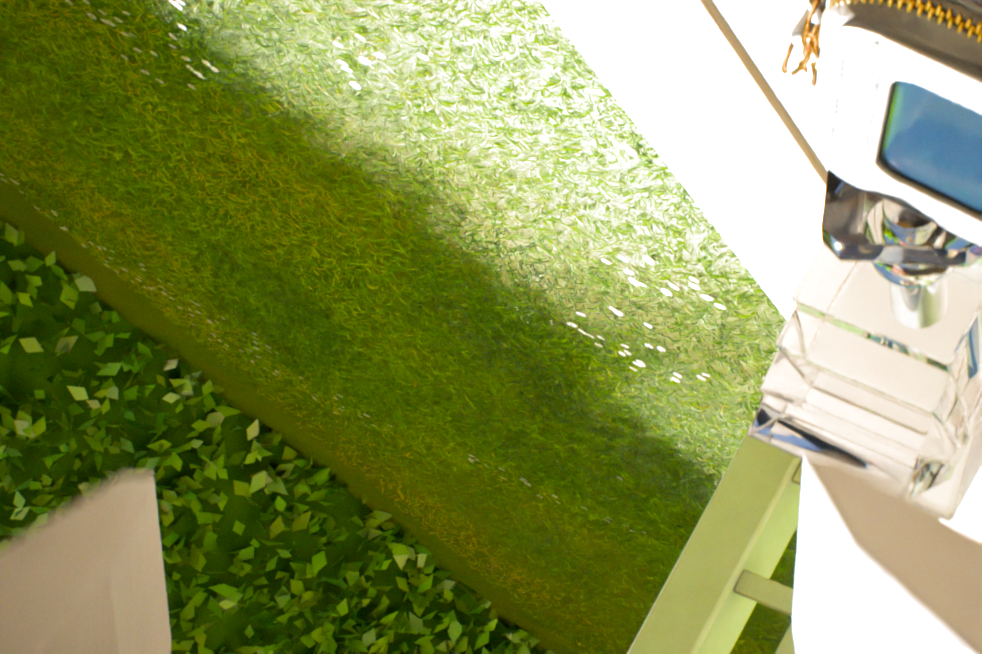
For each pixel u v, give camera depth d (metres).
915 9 0.484
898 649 0.096
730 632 2.494
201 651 7.109
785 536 2.526
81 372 6.462
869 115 0.527
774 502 2.489
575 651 8.213
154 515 0.115
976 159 0.524
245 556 7.072
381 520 7.510
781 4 0.648
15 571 0.100
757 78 0.712
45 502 6.475
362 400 5.943
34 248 6.365
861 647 0.101
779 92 0.706
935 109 0.511
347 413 6.225
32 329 6.395
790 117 0.731
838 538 0.105
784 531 2.521
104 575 0.099
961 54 0.483
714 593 2.469
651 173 3.283
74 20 4.063
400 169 3.873
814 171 0.754
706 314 3.741
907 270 0.606
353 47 3.414
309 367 5.876
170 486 6.994
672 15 0.696
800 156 0.747
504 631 8.501
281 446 7.281
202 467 6.948
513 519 6.415
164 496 6.912
